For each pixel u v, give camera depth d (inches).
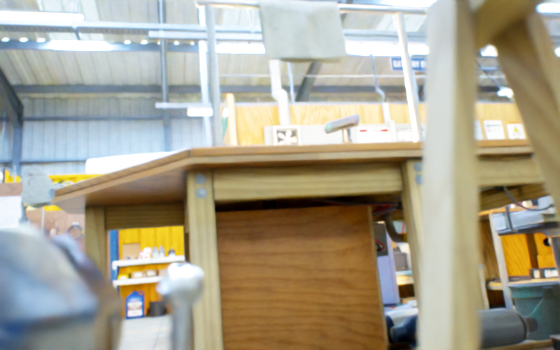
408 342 77.39
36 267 19.11
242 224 61.94
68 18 269.76
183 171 53.34
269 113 182.01
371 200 67.85
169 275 22.21
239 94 490.31
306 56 57.99
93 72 427.55
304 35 58.31
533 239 192.82
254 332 59.09
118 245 325.93
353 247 64.31
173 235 340.88
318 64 420.33
